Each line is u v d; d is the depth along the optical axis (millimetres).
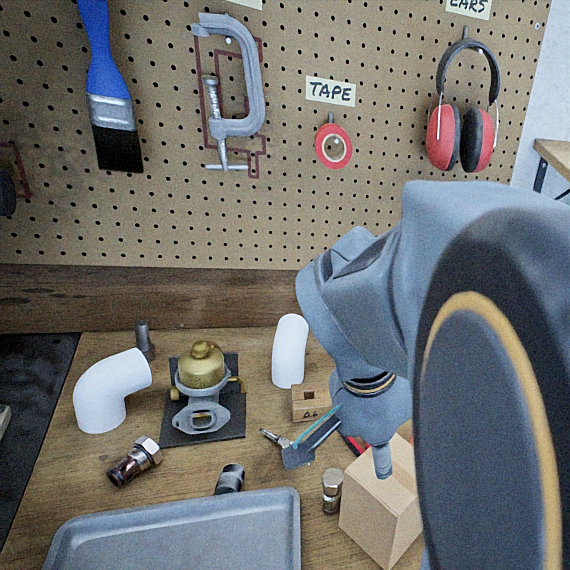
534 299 89
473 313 109
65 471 788
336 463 883
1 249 871
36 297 942
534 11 956
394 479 749
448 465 120
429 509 136
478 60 963
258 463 853
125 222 904
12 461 787
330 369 1054
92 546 713
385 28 885
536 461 88
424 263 185
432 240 177
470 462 108
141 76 813
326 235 1030
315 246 1033
